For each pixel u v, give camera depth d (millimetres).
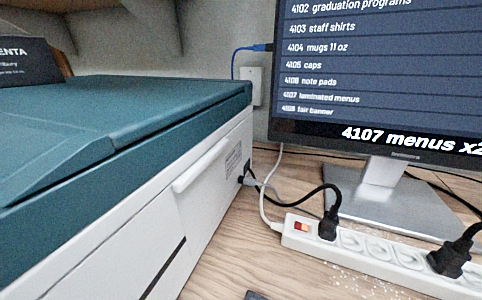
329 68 298
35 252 87
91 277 114
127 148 128
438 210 339
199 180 225
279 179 446
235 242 295
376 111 303
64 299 102
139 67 686
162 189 164
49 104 184
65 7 601
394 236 303
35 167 91
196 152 208
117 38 661
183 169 189
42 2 545
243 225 325
